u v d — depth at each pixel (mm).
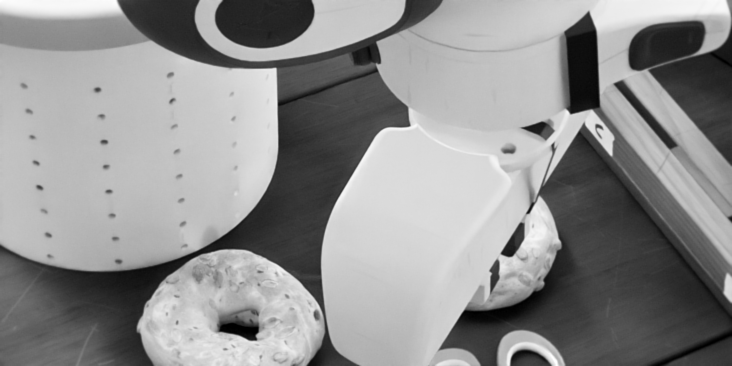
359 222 810
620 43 788
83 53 1036
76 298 1143
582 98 792
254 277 1117
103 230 1131
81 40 1015
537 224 1143
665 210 1163
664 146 1172
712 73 1263
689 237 1147
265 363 1079
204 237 1163
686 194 1148
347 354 846
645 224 1181
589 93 791
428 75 781
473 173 820
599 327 1131
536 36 758
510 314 1137
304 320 1105
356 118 1237
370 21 717
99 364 1113
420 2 719
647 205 1181
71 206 1118
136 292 1146
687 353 1123
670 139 1180
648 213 1183
